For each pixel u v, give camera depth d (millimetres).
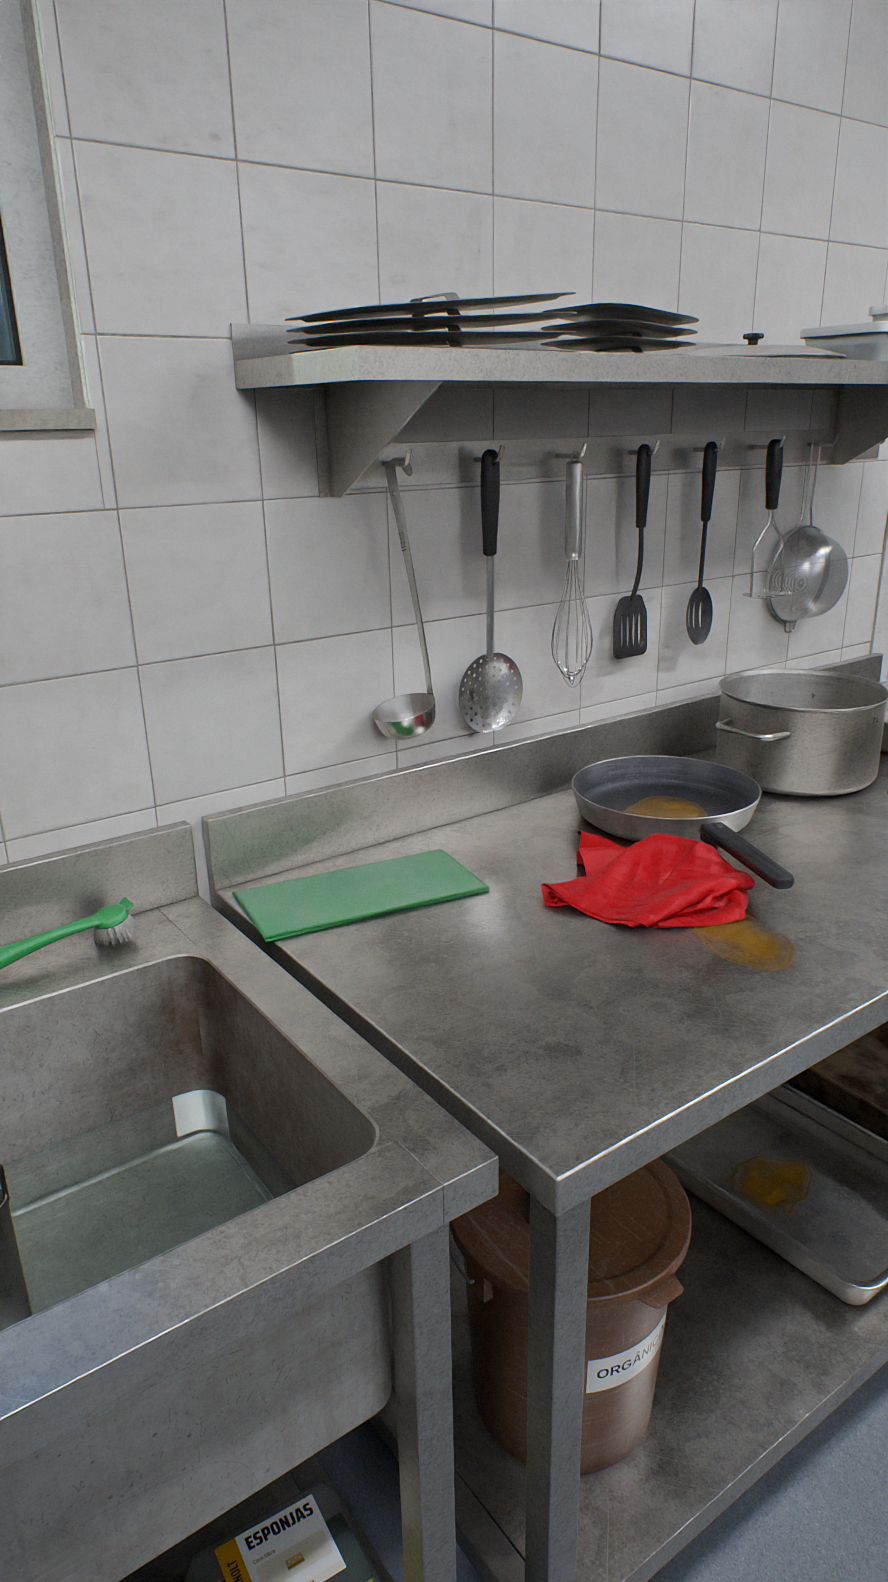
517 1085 927
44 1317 694
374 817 1442
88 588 1146
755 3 1477
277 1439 873
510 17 1258
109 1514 785
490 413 1400
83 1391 655
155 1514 813
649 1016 1030
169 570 1195
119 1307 701
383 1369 936
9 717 1134
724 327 1618
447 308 1128
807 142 1615
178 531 1189
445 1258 881
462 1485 1249
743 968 1116
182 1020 1193
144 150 1058
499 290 1355
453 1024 1022
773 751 1589
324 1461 1508
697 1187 1684
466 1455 1284
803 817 1529
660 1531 1193
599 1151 842
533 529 1501
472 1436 1308
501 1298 1180
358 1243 768
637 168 1434
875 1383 1614
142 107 1046
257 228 1148
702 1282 1534
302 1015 1042
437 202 1268
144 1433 783
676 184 1482
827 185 1668
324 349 1065
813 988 1075
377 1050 1029
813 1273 1520
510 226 1339
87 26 999
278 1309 738
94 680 1179
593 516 1564
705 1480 1249
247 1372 830
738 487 1740
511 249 1349
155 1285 718
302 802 1364
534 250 1371
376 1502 1449
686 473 1658
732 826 1428
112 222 1059
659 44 1399
